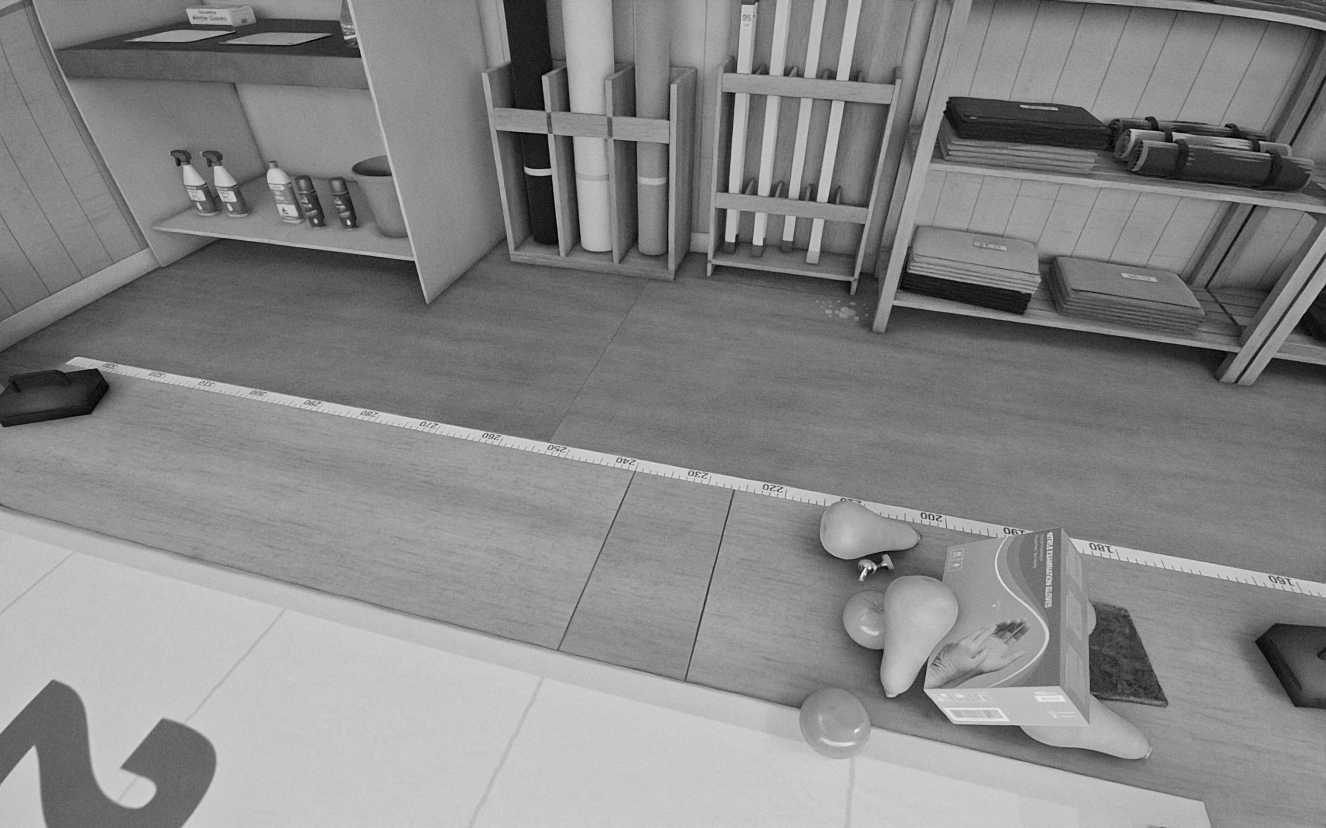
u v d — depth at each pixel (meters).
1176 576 0.727
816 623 0.676
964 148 1.887
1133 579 0.724
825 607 0.692
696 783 0.550
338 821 0.521
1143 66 2.002
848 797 0.542
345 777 0.548
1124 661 0.638
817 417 1.921
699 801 0.538
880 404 1.975
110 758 0.554
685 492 0.823
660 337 2.258
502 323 2.320
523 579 0.715
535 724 0.588
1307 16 1.495
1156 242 2.326
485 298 2.464
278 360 2.122
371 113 2.750
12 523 0.762
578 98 2.277
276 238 2.477
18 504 0.788
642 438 1.836
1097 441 1.853
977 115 1.873
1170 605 0.697
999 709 0.546
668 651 0.649
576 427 1.870
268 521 0.774
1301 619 0.683
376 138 2.822
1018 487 1.701
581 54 2.175
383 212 2.409
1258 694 0.616
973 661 0.563
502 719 0.591
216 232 2.521
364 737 0.575
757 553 0.748
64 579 0.701
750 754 0.569
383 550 0.743
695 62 2.326
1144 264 2.386
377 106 1.958
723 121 2.289
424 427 0.916
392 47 1.970
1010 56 2.077
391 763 0.558
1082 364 2.168
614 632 0.665
